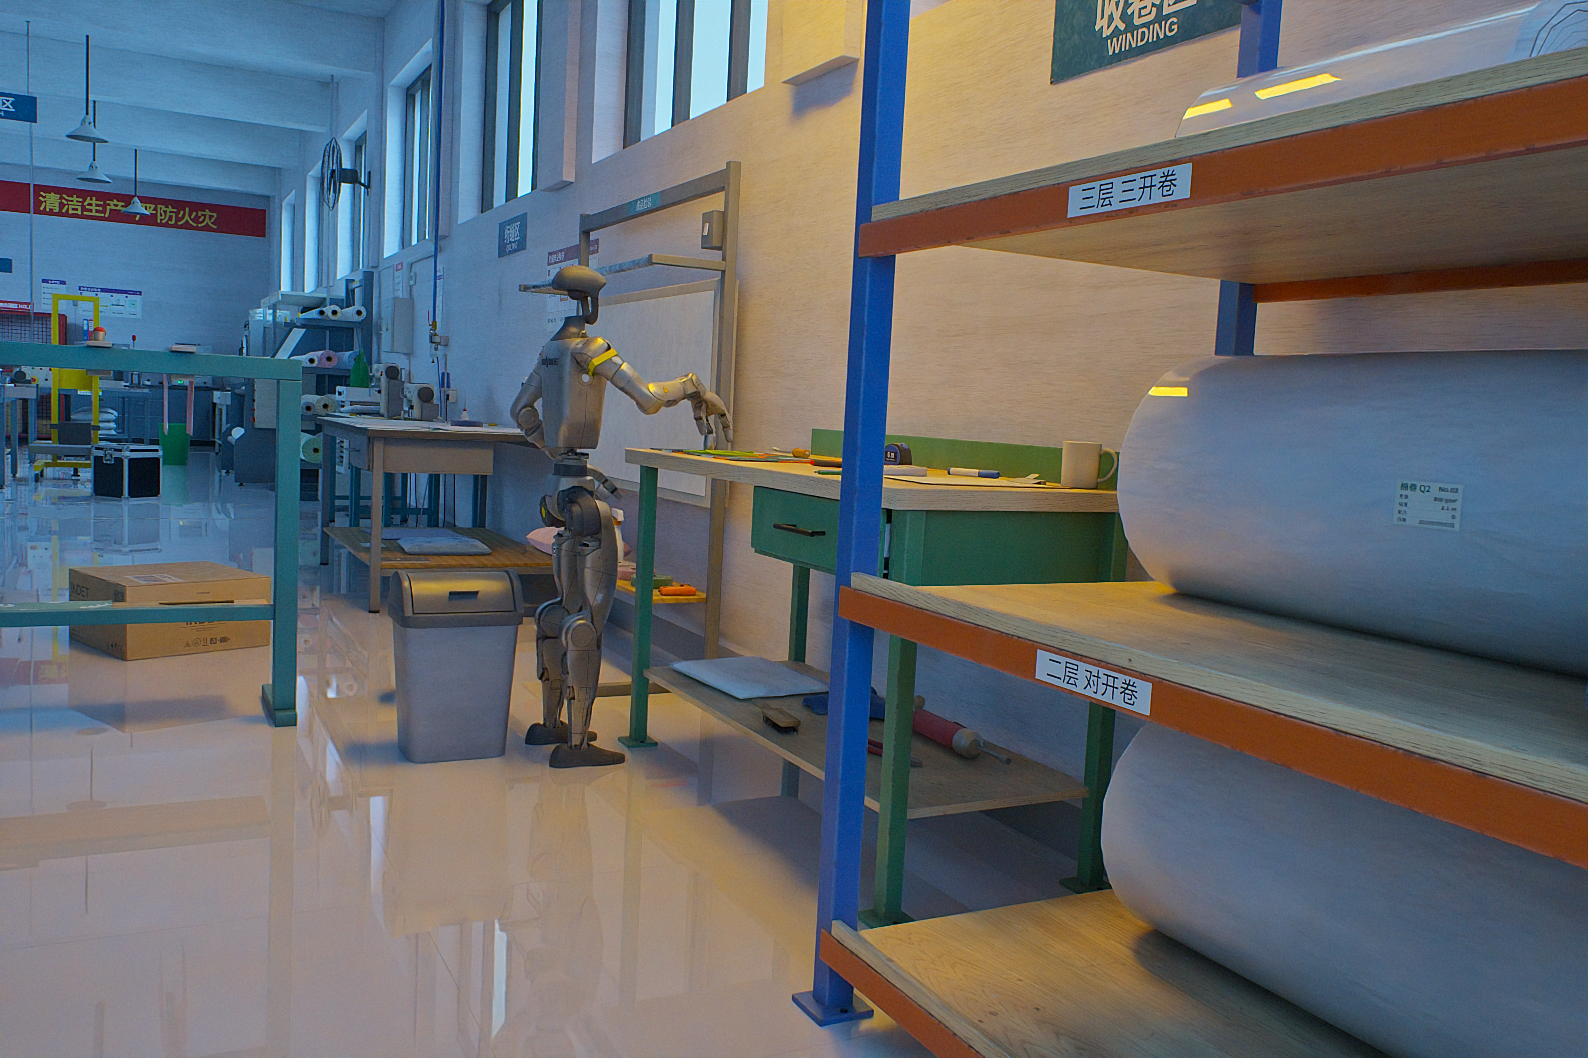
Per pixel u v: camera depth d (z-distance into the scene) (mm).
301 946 2216
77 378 11676
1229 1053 1718
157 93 12340
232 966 2126
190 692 3968
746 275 4401
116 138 14546
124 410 16403
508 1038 1936
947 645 1749
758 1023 2025
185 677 4163
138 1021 1929
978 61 3205
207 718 3674
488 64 8181
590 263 5873
